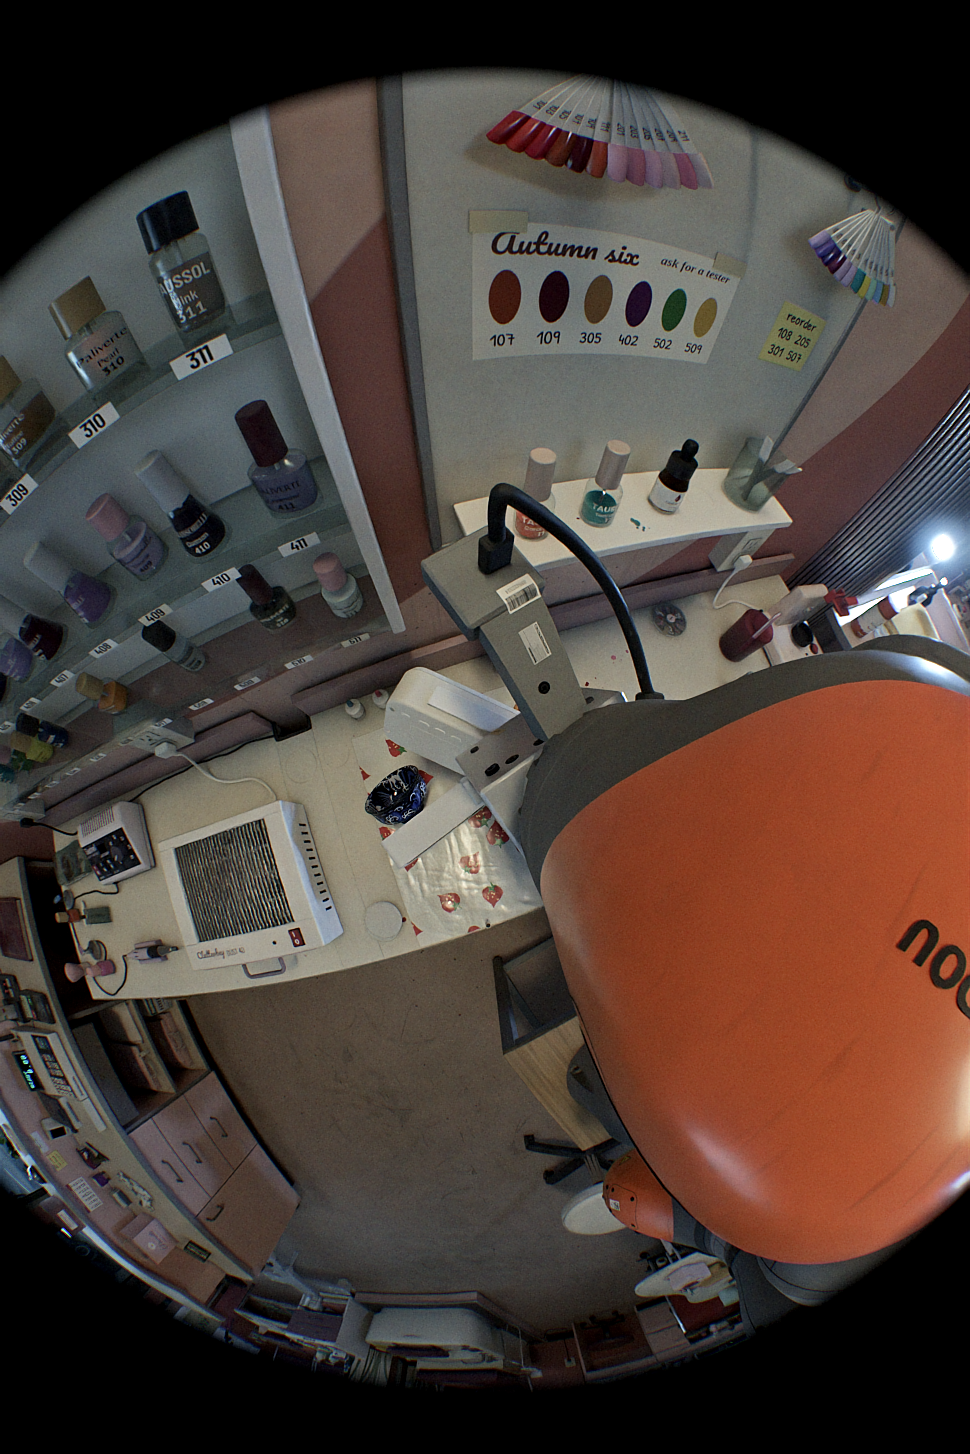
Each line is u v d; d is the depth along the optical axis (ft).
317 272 0.352
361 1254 2.545
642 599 2.141
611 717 0.449
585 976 0.218
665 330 0.599
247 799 1.953
